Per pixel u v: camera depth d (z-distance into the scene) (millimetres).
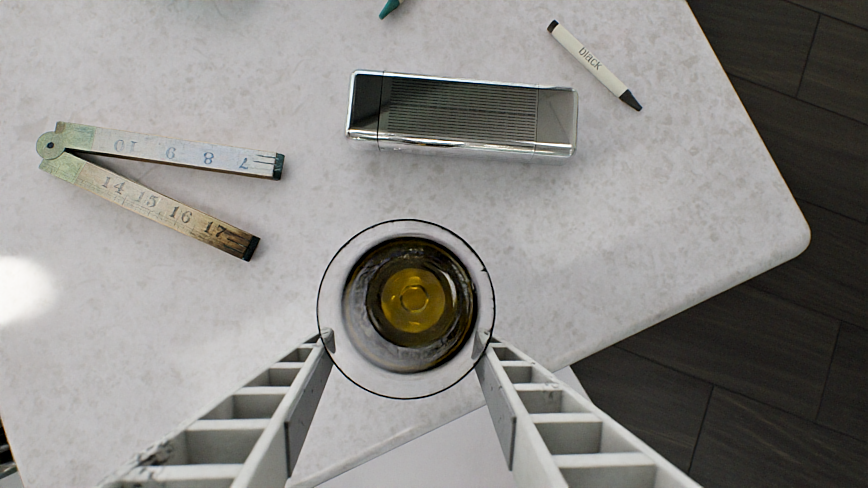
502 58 262
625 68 263
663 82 263
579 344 243
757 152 259
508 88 233
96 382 235
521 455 90
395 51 261
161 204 237
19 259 241
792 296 1026
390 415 236
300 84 257
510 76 261
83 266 242
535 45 264
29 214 244
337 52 260
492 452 541
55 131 240
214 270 243
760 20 1106
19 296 239
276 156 243
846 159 1069
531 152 233
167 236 245
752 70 1090
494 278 247
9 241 242
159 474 72
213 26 260
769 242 253
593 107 260
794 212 255
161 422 233
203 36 259
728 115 261
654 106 261
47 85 253
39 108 251
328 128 254
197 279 242
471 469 539
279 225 247
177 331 239
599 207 253
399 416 236
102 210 245
